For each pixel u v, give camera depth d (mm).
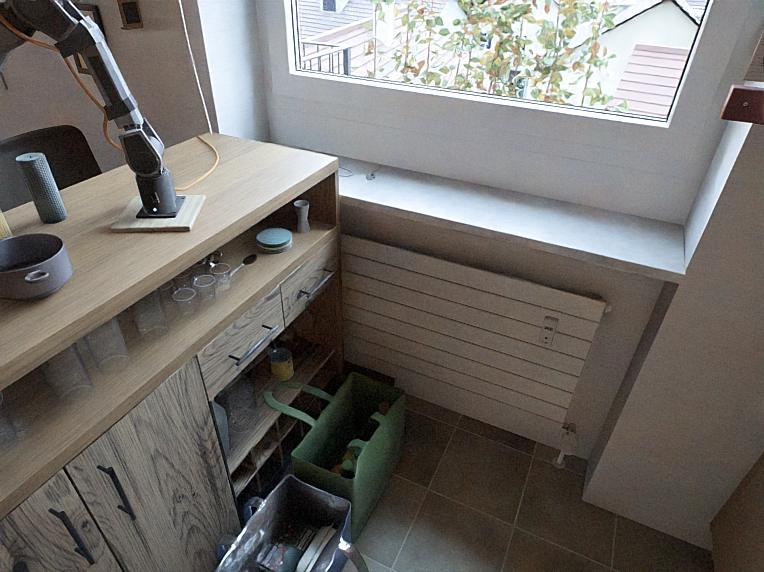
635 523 1652
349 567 1511
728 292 1149
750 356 1204
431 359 1804
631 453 1516
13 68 1836
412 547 1567
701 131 1219
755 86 1026
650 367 1336
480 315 1604
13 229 1004
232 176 1255
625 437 1495
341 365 1824
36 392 921
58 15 801
